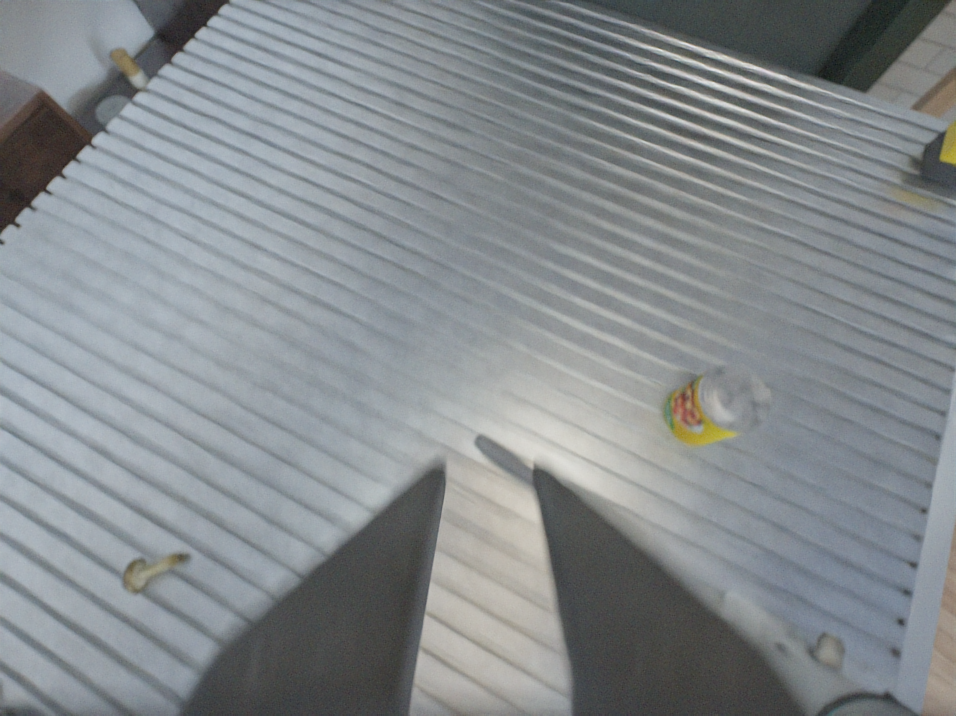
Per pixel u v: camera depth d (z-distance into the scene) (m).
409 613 0.079
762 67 0.758
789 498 0.540
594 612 0.076
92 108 1.228
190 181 0.696
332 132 0.735
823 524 0.542
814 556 0.520
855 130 0.714
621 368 0.599
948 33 1.193
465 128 0.727
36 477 0.569
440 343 0.608
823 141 0.712
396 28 0.796
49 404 0.587
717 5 1.725
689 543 0.533
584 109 0.733
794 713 0.053
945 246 0.647
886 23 1.270
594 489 0.546
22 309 0.643
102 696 0.487
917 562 0.518
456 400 0.595
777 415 0.580
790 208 0.669
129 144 0.736
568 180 0.690
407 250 0.667
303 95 0.749
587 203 0.676
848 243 0.658
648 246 0.652
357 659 0.068
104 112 1.179
